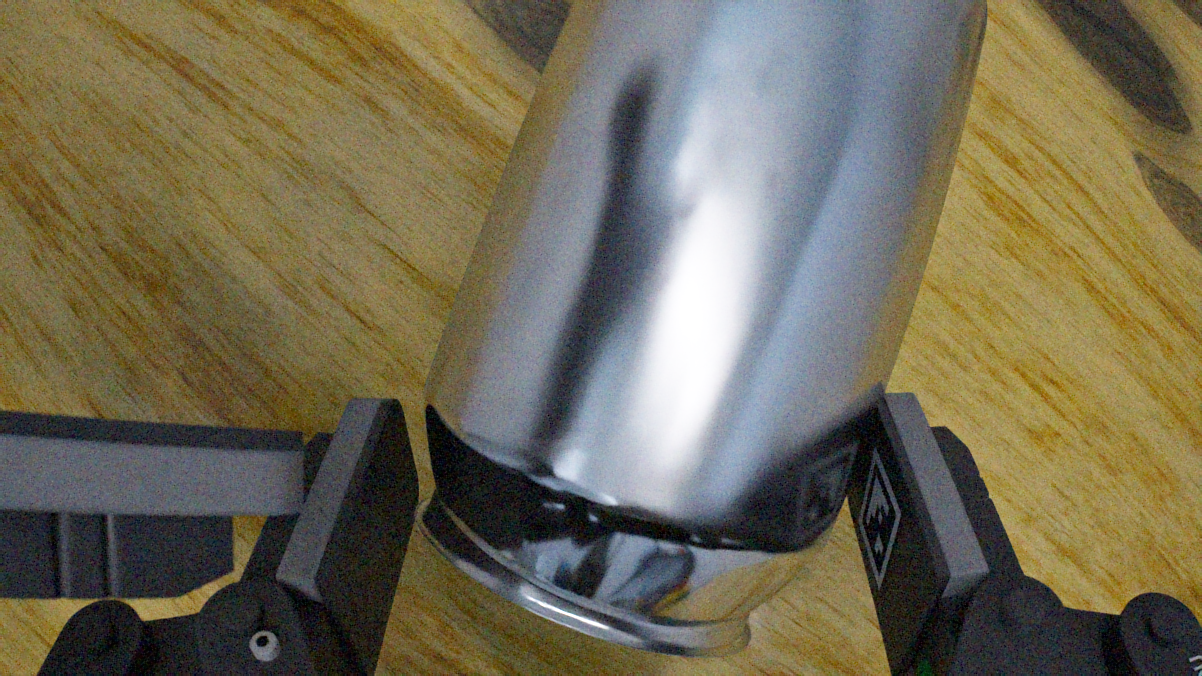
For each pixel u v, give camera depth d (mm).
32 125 218
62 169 215
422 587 197
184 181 215
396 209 213
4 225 212
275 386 205
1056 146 220
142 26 224
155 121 218
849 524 200
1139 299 212
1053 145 220
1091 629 73
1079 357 208
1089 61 225
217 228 212
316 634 82
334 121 218
